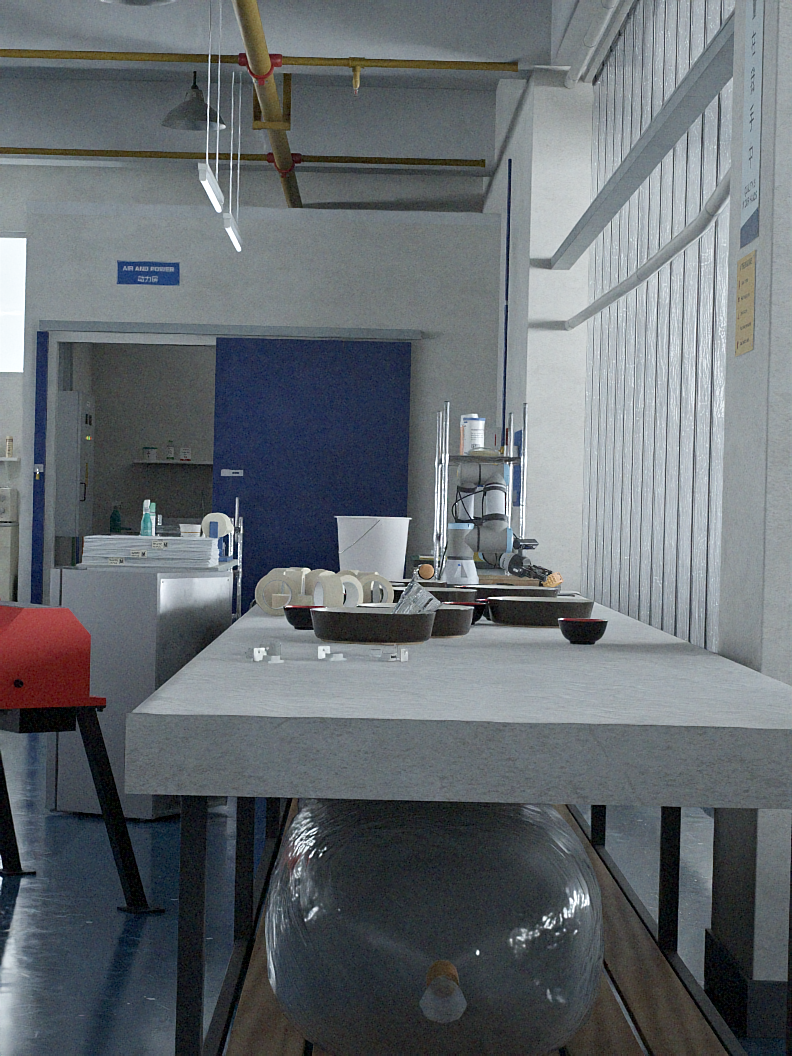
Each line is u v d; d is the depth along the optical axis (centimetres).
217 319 1567.0
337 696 370.9
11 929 597.8
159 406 1851.6
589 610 607.4
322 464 1562.0
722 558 551.8
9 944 577.7
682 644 543.0
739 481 529.2
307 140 1676.7
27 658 609.1
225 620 837.2
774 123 494.9
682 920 635.4
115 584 806.8
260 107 1391.2
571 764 334.5
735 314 541.1
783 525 495.2
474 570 795.8
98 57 1238.9
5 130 1674.1
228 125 1676.0
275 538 1562.0
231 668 427.9
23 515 1566.4
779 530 495.2
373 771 334.2
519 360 1335.8
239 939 515.9
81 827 786.4
